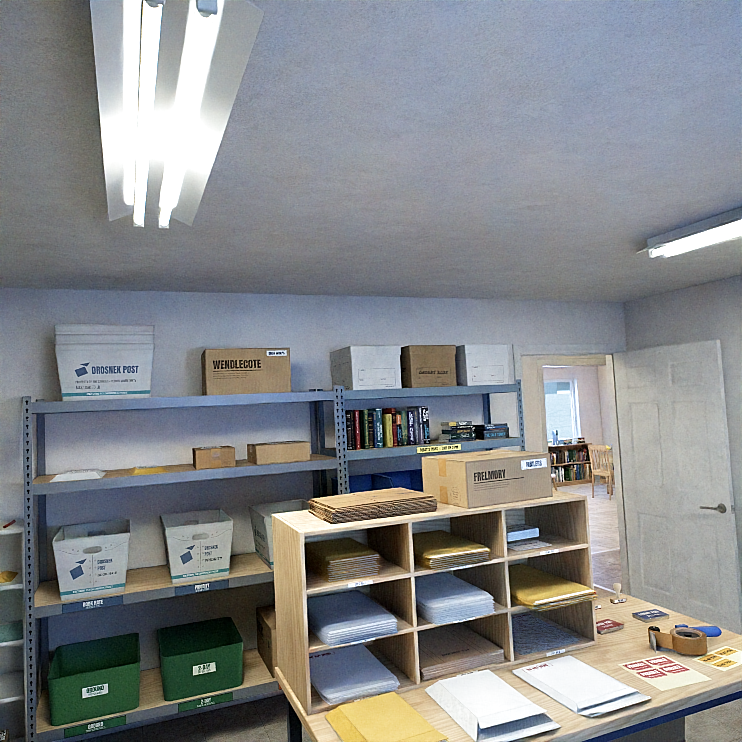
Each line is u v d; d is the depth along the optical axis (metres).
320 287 3.717
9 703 3.147
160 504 3.512
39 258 2.741
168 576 3.223
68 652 3.241
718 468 4.022
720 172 2.079
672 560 4.372
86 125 1.524
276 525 1.986
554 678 1.803
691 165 2.001
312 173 1.908
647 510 4.567
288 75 1.342
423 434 3.801
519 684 1.810
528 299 4.563
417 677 1.818
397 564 1.925
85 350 3.032
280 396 3.302
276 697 3.637
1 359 3.268
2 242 2.471
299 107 1.487
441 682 1.771
